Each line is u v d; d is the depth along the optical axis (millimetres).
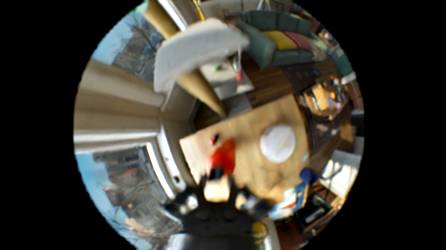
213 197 388
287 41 396
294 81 856
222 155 176
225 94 691
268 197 313
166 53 148
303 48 382
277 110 322
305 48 362
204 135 401
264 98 1001
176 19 202
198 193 81
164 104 582
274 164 320
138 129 376
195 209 59
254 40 561
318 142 732
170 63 138
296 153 291
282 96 932
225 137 377
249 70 1042
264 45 500
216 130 387
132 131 330
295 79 847
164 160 581
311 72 715
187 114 1033
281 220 627
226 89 690
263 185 327
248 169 350
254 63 1019
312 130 782
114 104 208
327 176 448
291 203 260
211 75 442
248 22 449
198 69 206
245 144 356
